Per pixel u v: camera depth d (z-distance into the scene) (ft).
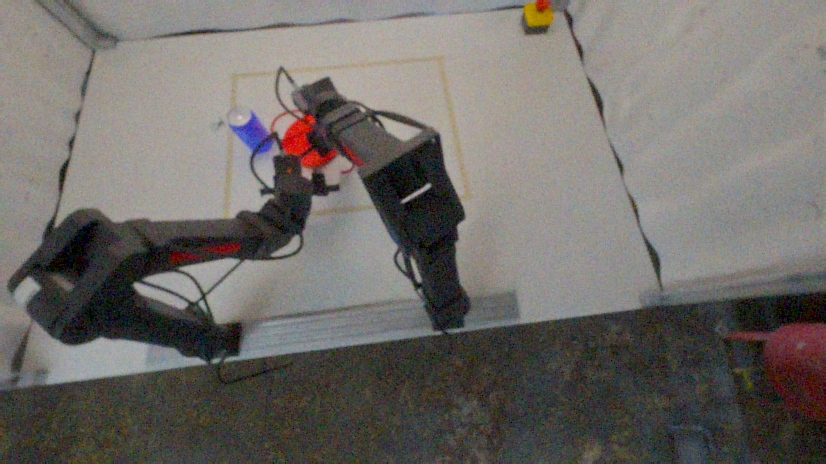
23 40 2.488
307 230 2.516
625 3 2.442
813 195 1.509
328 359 4.785
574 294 2.382
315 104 1.757
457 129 2.813
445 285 1.576
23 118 2.422
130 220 1.184
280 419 4.537
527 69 3.024
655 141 2.360
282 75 2.976
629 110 2.520
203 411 4.559
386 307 2.276
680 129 2.134
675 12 2.110
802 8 1.459
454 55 3.067
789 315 4.967
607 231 2.536
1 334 2.130
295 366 4.751
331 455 4.409
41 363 2.205
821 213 1.494
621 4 2.494
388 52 3.071
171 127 2.793
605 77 2.833
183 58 3.027
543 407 4.614
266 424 4.517
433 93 2.929
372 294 2.369
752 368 4.523
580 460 4.418
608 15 2.694
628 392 4.684
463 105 2.892
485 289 2.388
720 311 5.052
